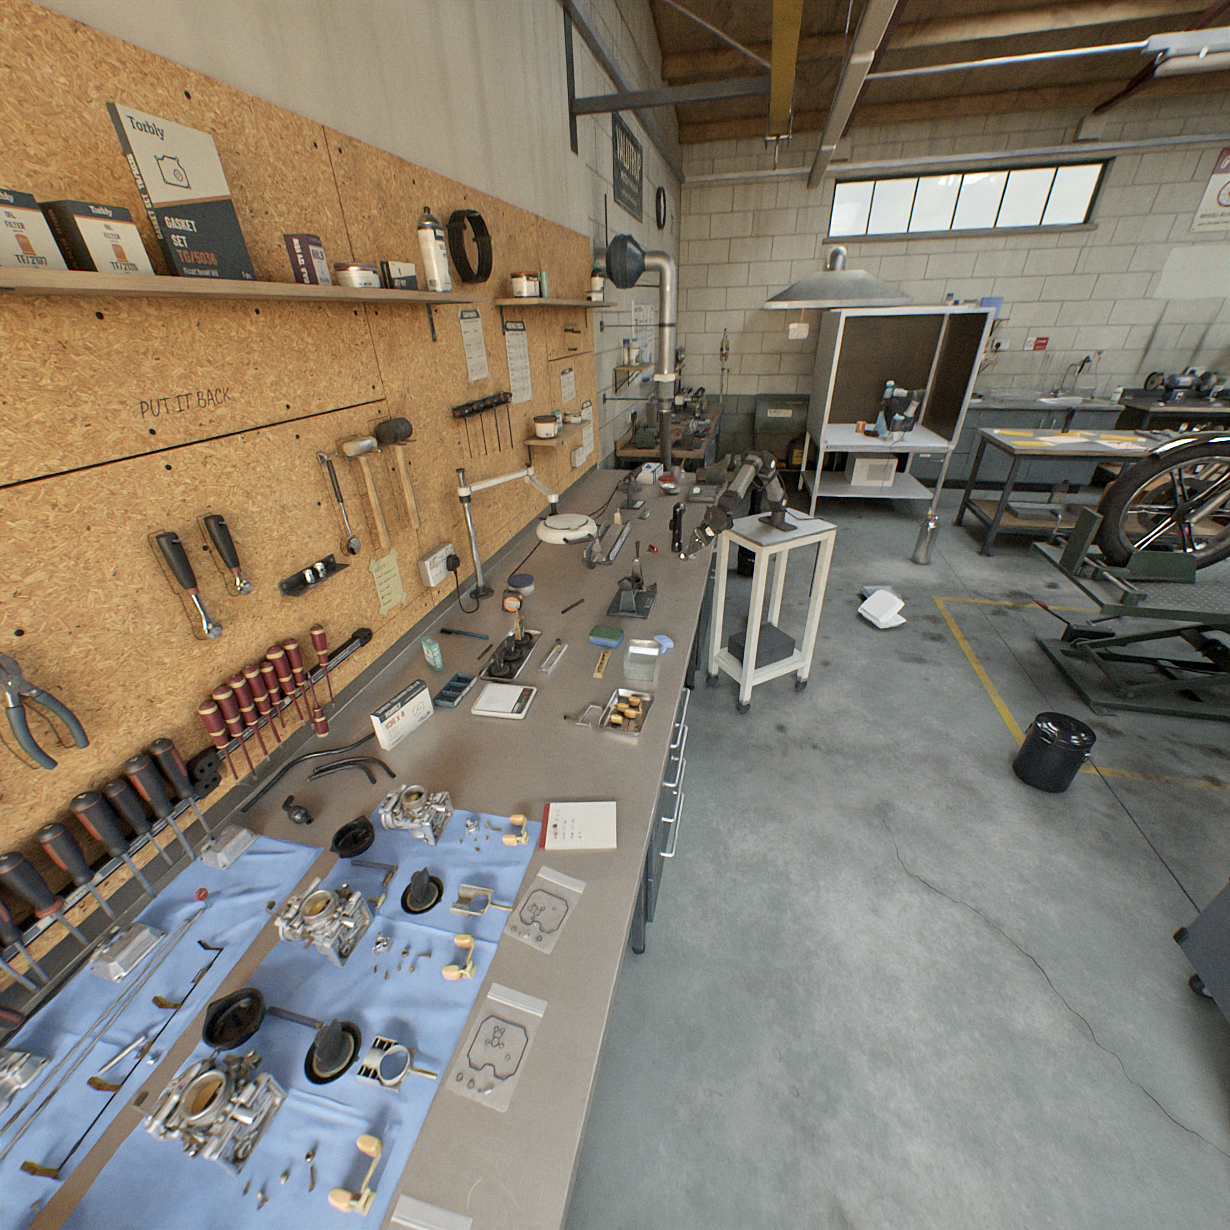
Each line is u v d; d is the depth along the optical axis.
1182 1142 1.278
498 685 1.422
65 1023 0.766
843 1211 1.193
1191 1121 1.310
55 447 0.746
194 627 0.963
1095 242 5.029
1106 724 2.548
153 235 0.838
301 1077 0.705
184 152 0.784
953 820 2.092
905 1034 1.480
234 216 0.868
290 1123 0.665
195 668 0.972
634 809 1.075
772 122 2.308
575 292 2.703
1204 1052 1.430
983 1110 1.337
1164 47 2.554
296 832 1.045
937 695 2.767
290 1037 0.744
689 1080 1.402
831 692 2.808
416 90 1.451
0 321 0.680
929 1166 1.252
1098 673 2.899
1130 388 5.493
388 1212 0.597
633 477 2.676
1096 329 5.339
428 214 1.345
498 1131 0.654
